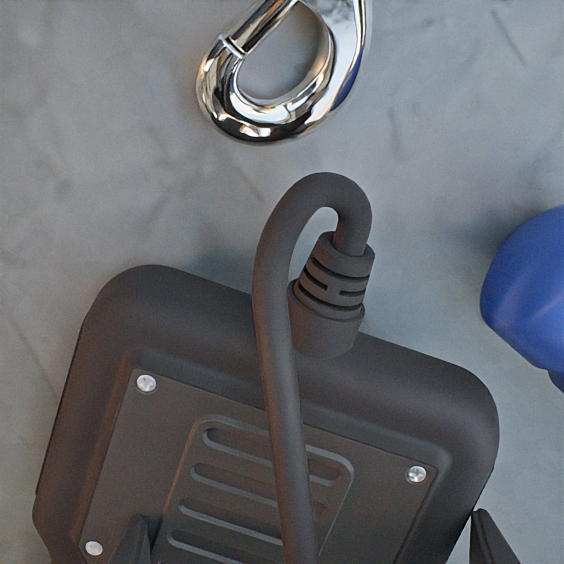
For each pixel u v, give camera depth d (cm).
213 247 26.3
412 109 25.4
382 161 25.8
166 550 26.2
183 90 24.7
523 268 25.4
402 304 27.5
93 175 25.3
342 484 25.0
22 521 29.1
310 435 24.7
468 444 24.8
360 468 24.9
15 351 27.0
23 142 24.8
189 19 24.0
